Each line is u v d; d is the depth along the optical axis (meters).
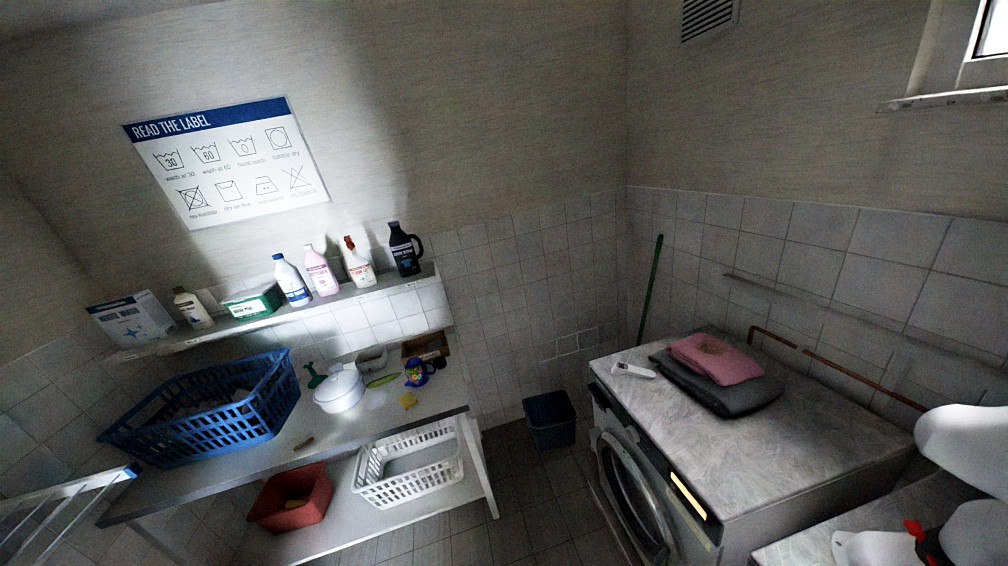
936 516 0.615
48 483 1.012
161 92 1.137
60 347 1.142
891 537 0.543
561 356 2.049
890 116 0.698
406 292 1.635
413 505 1.571
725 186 1.126
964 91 0.589
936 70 0.642
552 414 2.082
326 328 1.618
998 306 0.618
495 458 1.952
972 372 0.653
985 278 0.625
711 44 1.042
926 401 0.762
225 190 1.290
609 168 1.619
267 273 1.450
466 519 1.663
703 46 1.070
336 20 1.164
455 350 1.593
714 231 1.214
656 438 0.877
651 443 0.895
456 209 1.529
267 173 1.298
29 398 1.024
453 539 1.589
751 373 0.913
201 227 1.323
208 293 1.429
